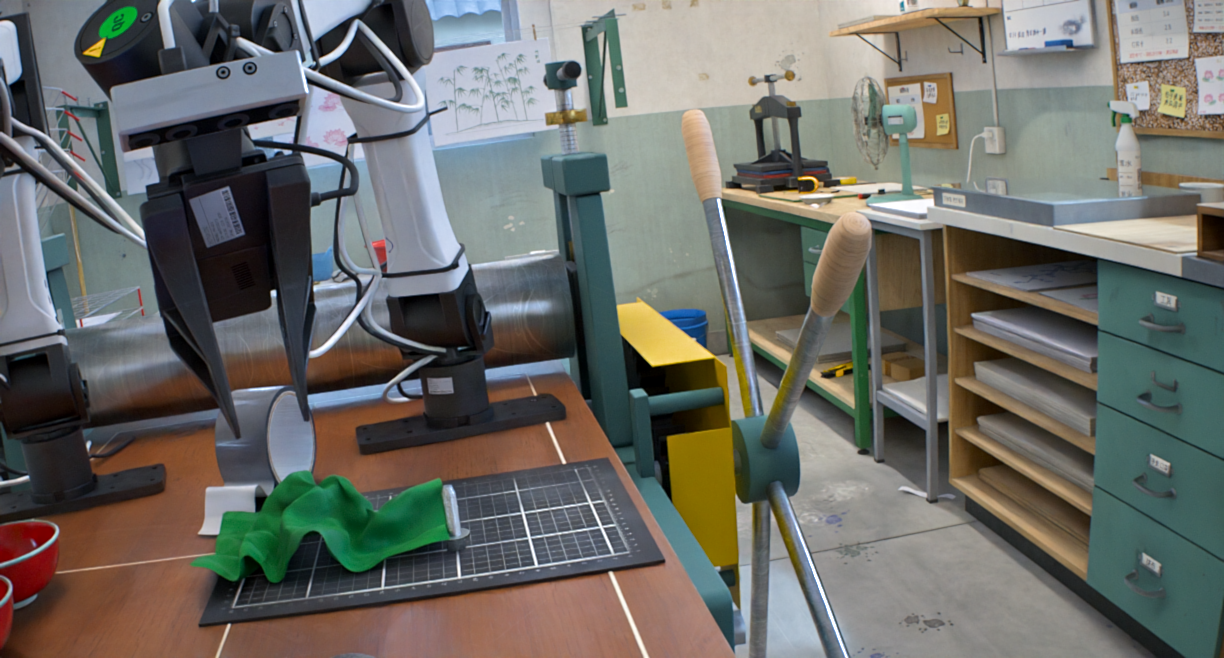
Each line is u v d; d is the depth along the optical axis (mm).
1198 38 2045
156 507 890
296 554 739
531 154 4574
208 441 1088
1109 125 2525
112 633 643
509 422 988
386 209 889
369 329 899
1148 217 1992
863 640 2180
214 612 655
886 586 2407
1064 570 2237
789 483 1061
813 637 2230
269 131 4131
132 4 496
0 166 632
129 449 1099
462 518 771
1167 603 1729
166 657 603
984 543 2540
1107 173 2559
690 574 775
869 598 2363
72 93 4302
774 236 4764
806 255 3558
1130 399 1800
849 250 746
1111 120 2378
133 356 1112
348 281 4252
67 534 845
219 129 466
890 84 3899
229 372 1122
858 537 2704
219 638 623
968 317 2604
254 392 854
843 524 2802
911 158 3864
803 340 876
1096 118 2580
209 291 536
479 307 964
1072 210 1973
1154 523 1758
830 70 4513
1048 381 2359
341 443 1016
